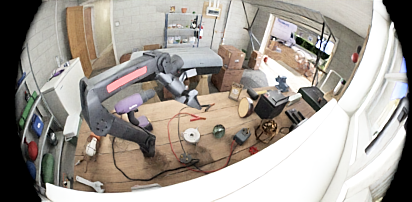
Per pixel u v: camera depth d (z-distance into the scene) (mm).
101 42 3065
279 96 739
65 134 717
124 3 1791
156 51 329
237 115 774
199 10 2784
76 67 1198
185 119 681
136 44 2698
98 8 2111
